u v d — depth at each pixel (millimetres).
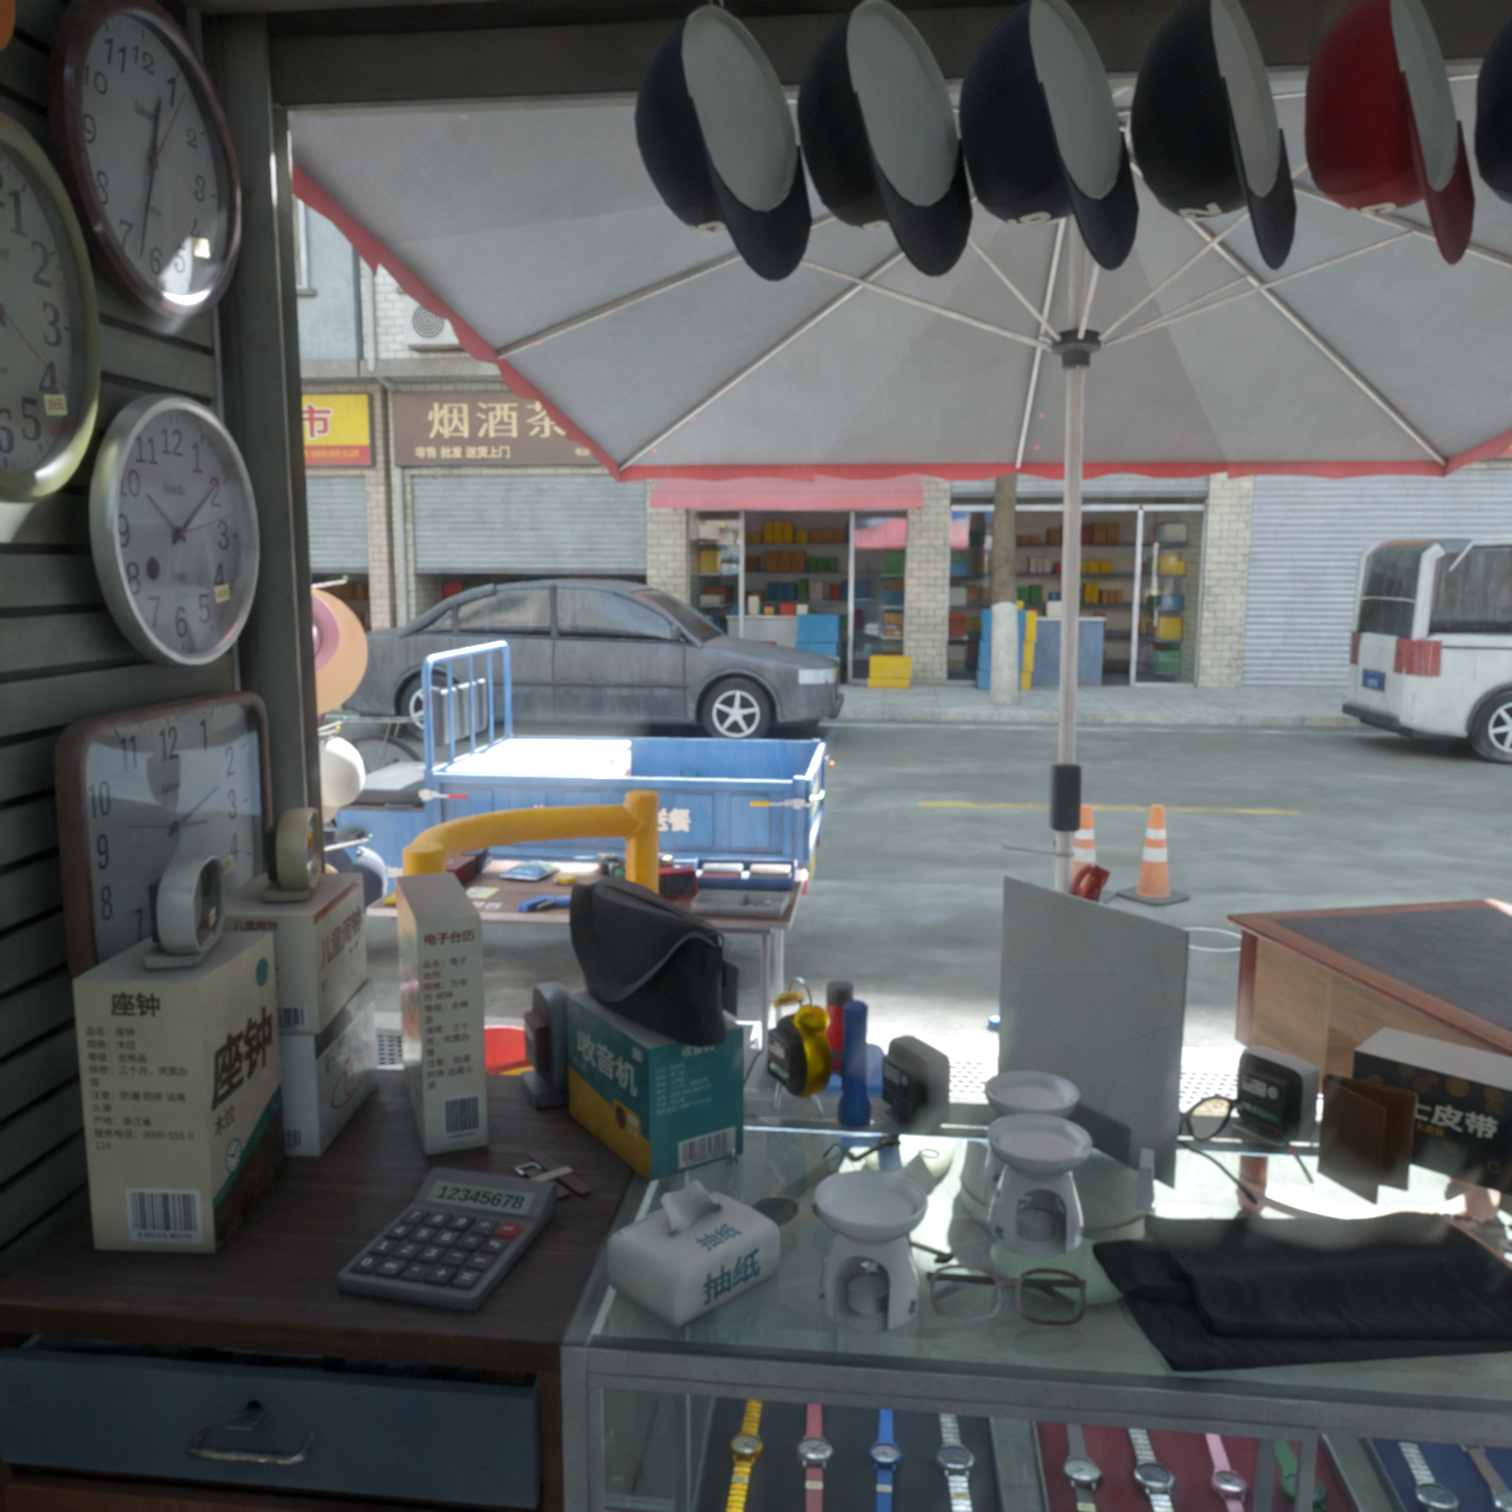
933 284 3737
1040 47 1196
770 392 4306
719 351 3871
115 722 1267
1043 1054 1467
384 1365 1256
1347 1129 1325
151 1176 1193
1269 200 1248
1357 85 1155
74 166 1201
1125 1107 1365
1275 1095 1426
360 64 1519
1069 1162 1177
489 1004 4681
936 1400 1040
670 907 1372
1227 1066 4121
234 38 1511
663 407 4272
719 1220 1150
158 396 1340
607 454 4618
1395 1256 1180
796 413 4406
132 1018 1170
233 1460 1068
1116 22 1420
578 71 1493
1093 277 2882
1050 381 4179
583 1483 1088
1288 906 6052
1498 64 1176
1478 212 2876
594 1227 1252
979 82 1205
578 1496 1091
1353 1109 1316
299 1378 1092
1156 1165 1334
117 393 1347
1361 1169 1310
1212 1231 1232
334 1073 1441
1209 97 1152
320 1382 1088
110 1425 1117
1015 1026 1505
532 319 3204
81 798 1218
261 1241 1224
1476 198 2814
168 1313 1107
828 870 6738
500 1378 1236
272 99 1537
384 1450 1089
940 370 4121
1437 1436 1008
